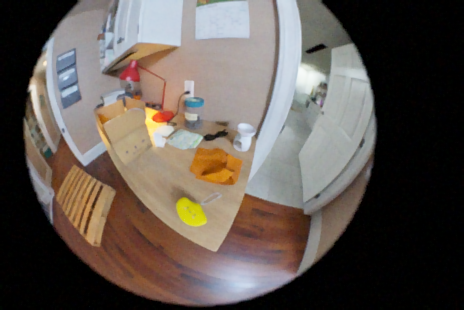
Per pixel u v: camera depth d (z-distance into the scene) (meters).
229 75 0.464
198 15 0.333
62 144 1.020
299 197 0.689
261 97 0.430
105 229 0.355
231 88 0.494
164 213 0.219
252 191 0.927
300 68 2.988
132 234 0.451
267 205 0.748
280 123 0.417
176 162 0.388
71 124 0.640
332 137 0.477
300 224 0.387
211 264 0.305
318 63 1.298
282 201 0.734
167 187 0.295
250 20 0.249
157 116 0.670
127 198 0.766
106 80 1.004
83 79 0.646
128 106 0.444
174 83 0.675
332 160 0.395
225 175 0.307
